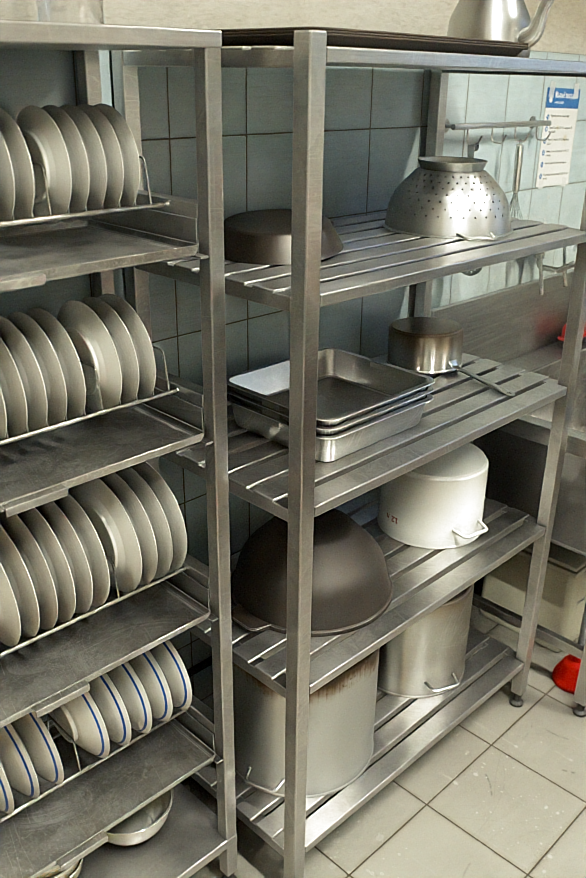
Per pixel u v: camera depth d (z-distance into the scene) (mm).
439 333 2093
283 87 1783
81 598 1455
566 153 2702
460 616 2210
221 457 1467
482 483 2110
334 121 1920
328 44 1251
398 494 2109
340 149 1961
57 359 1276
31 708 1339
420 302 2321
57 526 1420
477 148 2223
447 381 2084
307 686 1624
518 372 2159
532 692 2544
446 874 1952
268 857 1988
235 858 1883
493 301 2605
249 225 1567
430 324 2175
